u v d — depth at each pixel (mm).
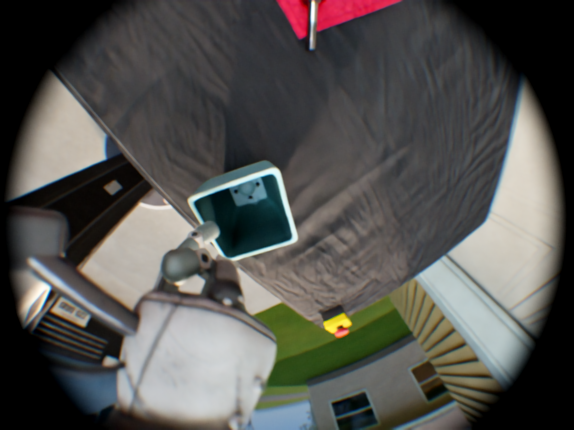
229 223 232
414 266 484
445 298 756
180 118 176
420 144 253
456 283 765
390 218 336
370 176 272
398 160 264
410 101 209
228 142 207
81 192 335
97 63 115
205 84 162
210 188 149
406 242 397
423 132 241
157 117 168
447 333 860
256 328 67
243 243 208
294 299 424
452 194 342
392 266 444
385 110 214
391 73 184
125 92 141
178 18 115
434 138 251
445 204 356
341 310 473
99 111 142
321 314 496
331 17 136
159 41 123
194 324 52
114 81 131
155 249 1152
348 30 149
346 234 333
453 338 779
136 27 108
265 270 344
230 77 164
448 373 1063
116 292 1329
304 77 178
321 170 252
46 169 648
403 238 385
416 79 190
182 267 78
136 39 115
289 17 133
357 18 141
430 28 148
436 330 1009
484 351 493
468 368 686
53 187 266
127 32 108
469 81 195
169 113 170
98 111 142
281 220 225
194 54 141
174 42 128
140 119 163
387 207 317
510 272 453
